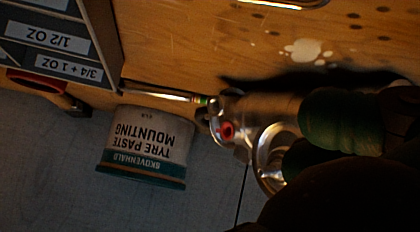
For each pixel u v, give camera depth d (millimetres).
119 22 321
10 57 377
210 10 267
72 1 249
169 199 736
